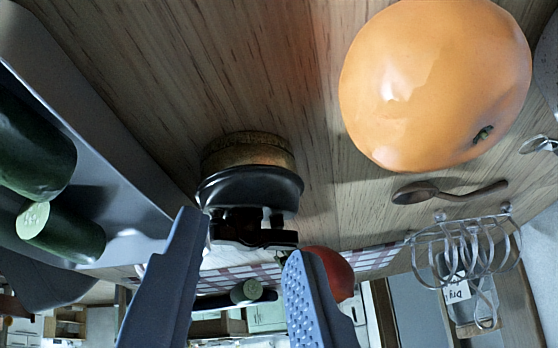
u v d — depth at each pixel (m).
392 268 0.554
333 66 0.122
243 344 5.106
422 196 0.240
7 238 0.176
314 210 0.253
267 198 0.151
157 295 0.070
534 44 0.113
